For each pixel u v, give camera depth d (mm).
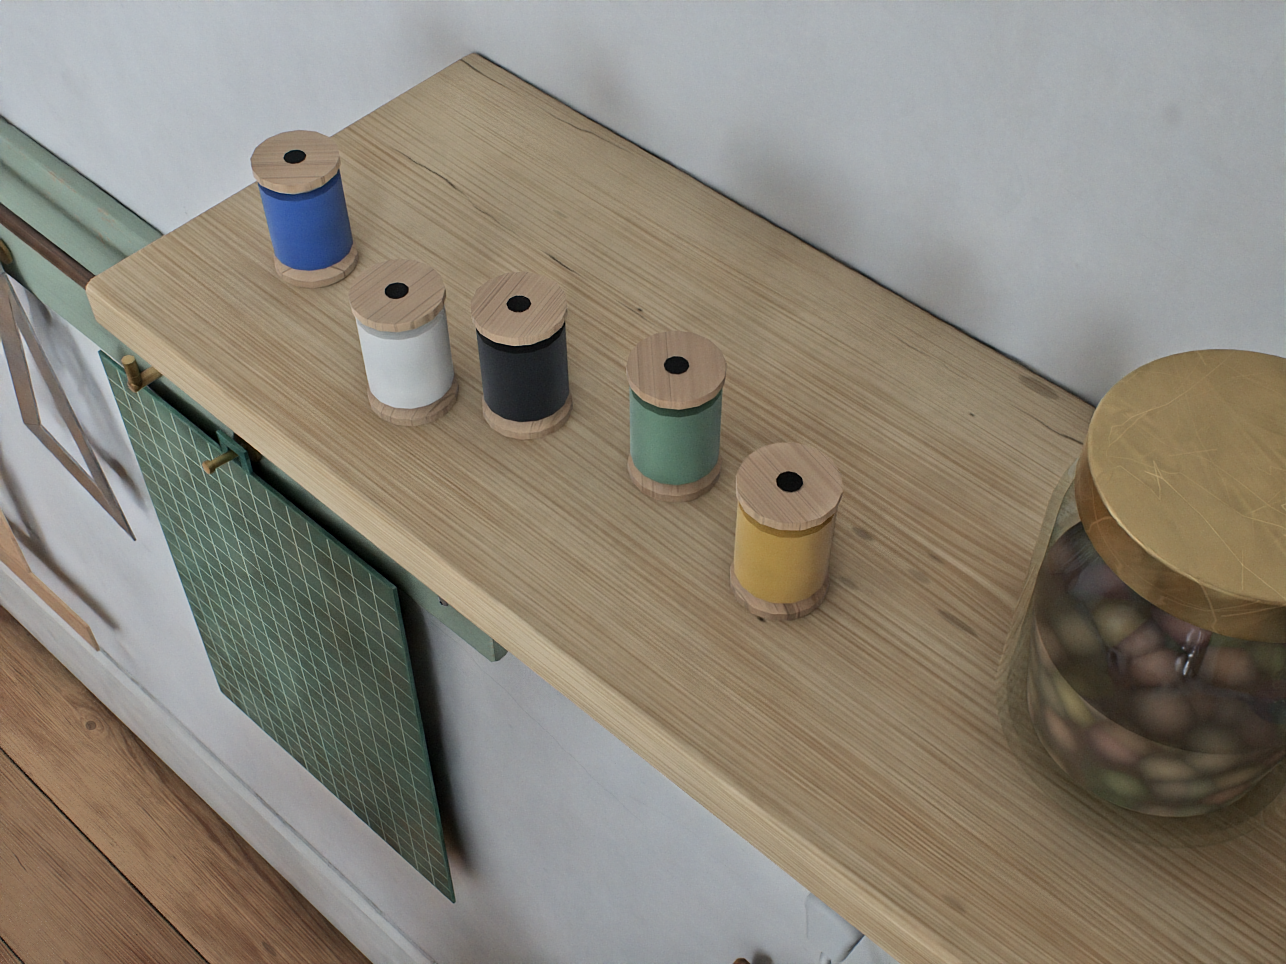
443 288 459
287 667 1203
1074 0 410
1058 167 446
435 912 1464
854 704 419
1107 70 416
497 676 992
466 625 937
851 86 483
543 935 1262
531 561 449
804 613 436
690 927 1017
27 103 972
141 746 1903
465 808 1205
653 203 550
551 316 452
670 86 542
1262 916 381
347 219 517
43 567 1786
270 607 1142
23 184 1023
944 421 484
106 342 1096
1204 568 321
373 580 961
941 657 429
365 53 666
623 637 433
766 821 399
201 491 1096
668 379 436
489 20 592
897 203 499
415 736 1083
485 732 1070
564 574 446
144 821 1838
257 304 517
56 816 1843
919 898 383
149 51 810
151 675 1724
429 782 1123
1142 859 390
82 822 1838
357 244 536
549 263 530
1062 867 389
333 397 490
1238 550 324
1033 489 467
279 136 505
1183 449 342
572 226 542
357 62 675
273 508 1012
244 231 540
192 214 896
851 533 456
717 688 422
